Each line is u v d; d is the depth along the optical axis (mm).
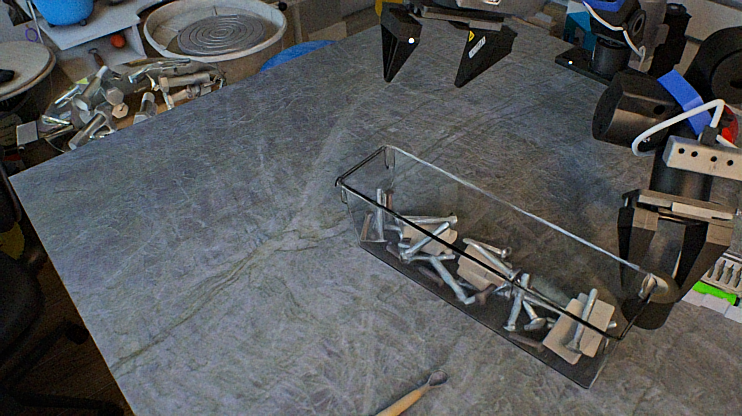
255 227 796
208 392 612
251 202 835
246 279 727
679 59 1961
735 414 566
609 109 613
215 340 661
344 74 1095
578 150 895
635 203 628
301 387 612
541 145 908
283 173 882
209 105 1034
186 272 740
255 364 635
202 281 728
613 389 594
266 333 666
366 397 601
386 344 648
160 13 2083
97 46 2123
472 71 713
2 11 1935
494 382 607
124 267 750
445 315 674
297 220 803
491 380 609
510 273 655
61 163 925
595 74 1041
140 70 1526
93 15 2006
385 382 613
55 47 2112
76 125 1354
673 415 569
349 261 743
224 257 757
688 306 667
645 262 721
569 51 1110
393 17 642
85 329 1635
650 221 597
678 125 607
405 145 922
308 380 618
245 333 667
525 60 1110
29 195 868
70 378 1561
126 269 748
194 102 1044
